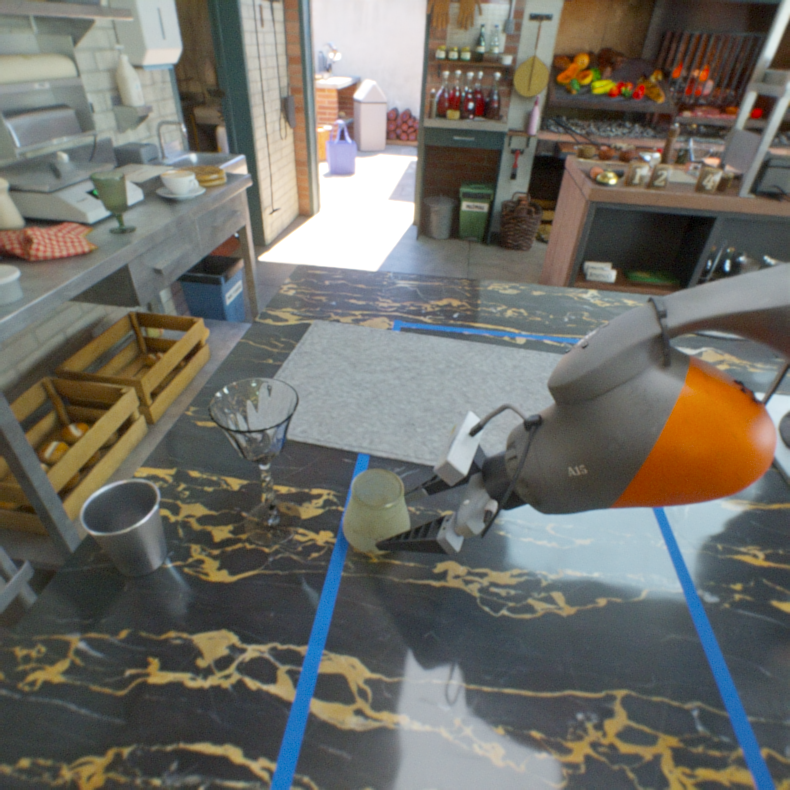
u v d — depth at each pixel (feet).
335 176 18.891
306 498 2.278
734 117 12.300
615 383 1.239
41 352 5.913
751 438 1.164
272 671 1.660
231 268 8.370
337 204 15.843
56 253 3.955
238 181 6.235
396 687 1.634
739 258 7.518
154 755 1.457
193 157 8.024
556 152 12.561
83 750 1.460
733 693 1.660
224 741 1.492
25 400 5.183
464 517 1.597
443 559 2.041
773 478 2.505
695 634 1.822
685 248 7.739
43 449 5.183
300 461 2.472
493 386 3.048
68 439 5.404
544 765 1.475
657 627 1.838
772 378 3.271
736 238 7.689
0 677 1.612
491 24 11.429
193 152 8.088
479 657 1.724
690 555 2.105
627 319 1.294
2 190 4.293
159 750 1.467
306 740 1.503
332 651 1.721
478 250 12.918
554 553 2.086
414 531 1.776
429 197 13.444
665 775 1.466
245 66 10.237
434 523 1.712
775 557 2.114
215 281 8.108
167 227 4.829
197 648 1.711
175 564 1.974
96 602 1.832
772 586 1.999
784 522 2.273
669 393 1.199
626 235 7.904
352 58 23.876
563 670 1.700
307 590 1.905
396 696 1.612
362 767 1.453
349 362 3.205
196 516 2.170
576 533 2.176
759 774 1.477
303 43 12.199
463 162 13.253
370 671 1.672
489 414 1.625
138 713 1.544
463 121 11.471
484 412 2.833
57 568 4.335
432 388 3.005
